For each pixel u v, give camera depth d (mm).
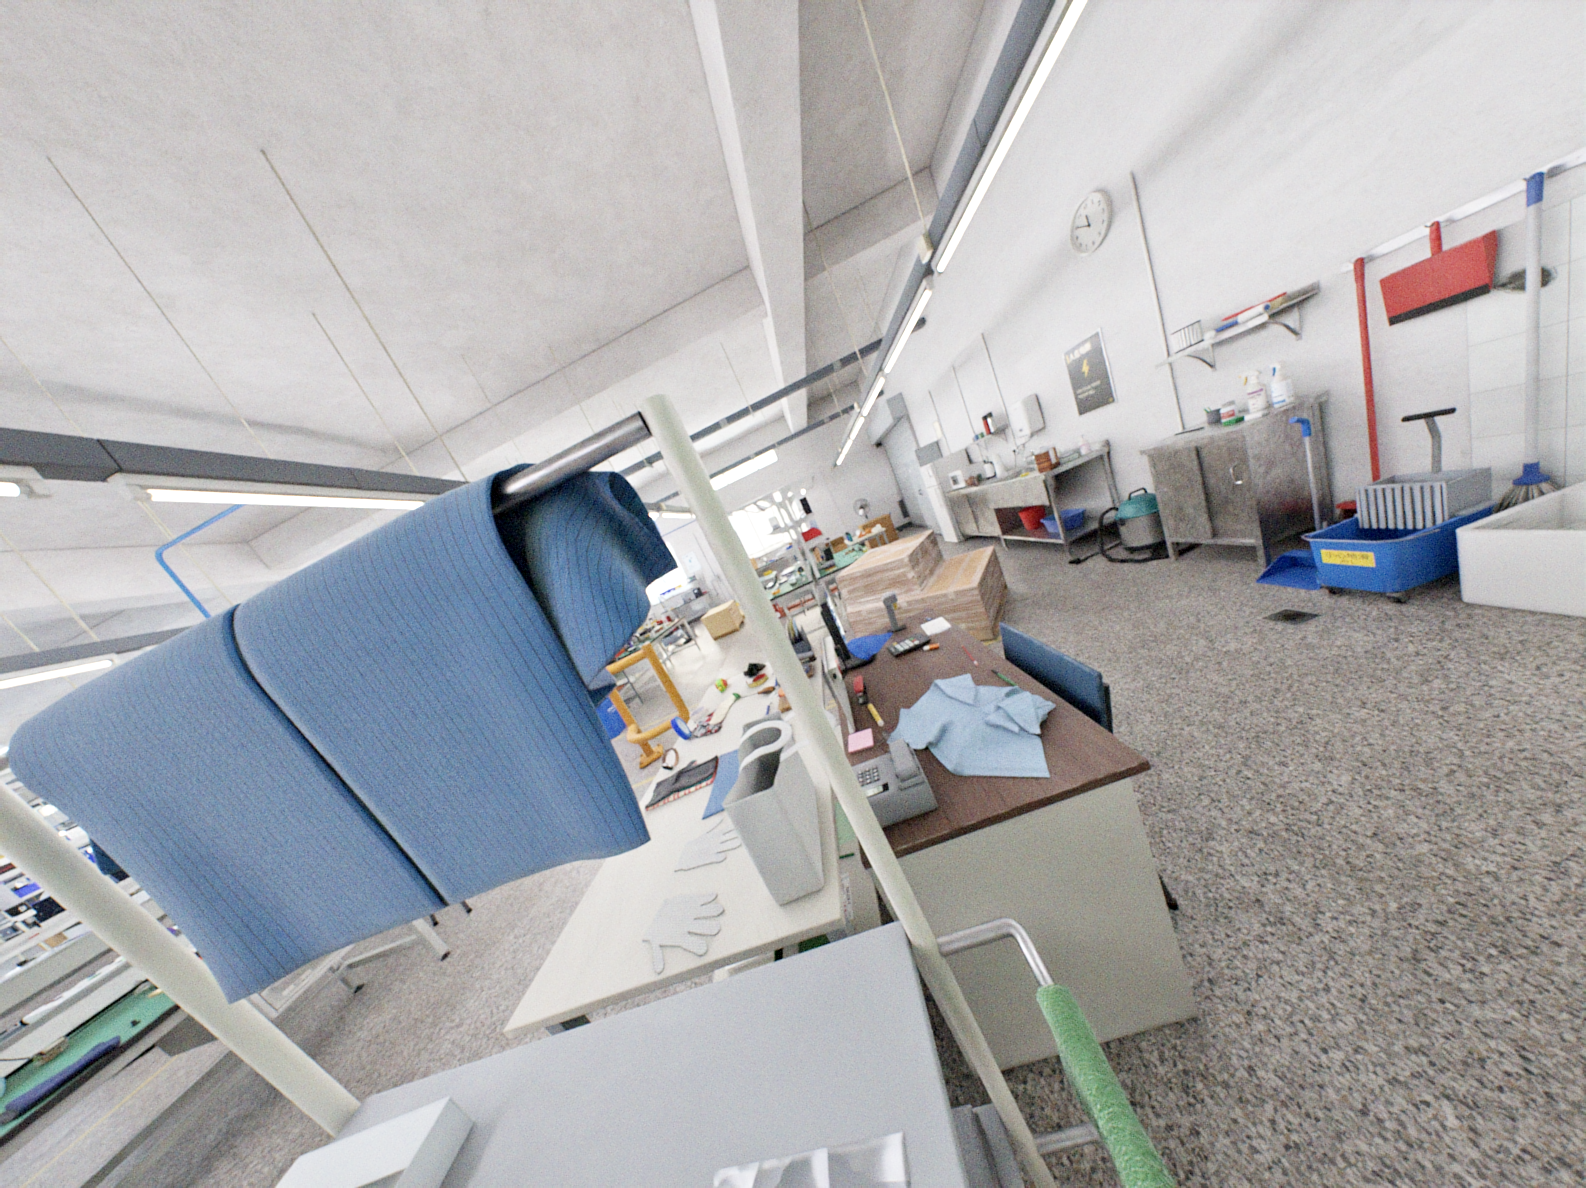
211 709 321
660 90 2345
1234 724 1382
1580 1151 561
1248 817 1107
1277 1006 788
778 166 2545
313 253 2355
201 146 1784
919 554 3093
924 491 7040
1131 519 2832
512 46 1913
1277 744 1257
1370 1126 640
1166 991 803
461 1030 1590
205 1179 1463
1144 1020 824
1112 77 2171
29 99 1495
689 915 761
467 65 1907
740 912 721
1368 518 1659
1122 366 2839
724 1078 366
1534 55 1165
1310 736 1236
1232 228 1962
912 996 362
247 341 2662
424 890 368
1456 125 1319
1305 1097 687
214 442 3306
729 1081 362
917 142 3568
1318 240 1712
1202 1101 726
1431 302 1476
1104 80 2212
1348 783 1081
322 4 1578
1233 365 2198
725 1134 330
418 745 330
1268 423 1907
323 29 1634
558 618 303
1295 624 1686
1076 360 3198
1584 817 844
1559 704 1042
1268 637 1681
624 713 3251
